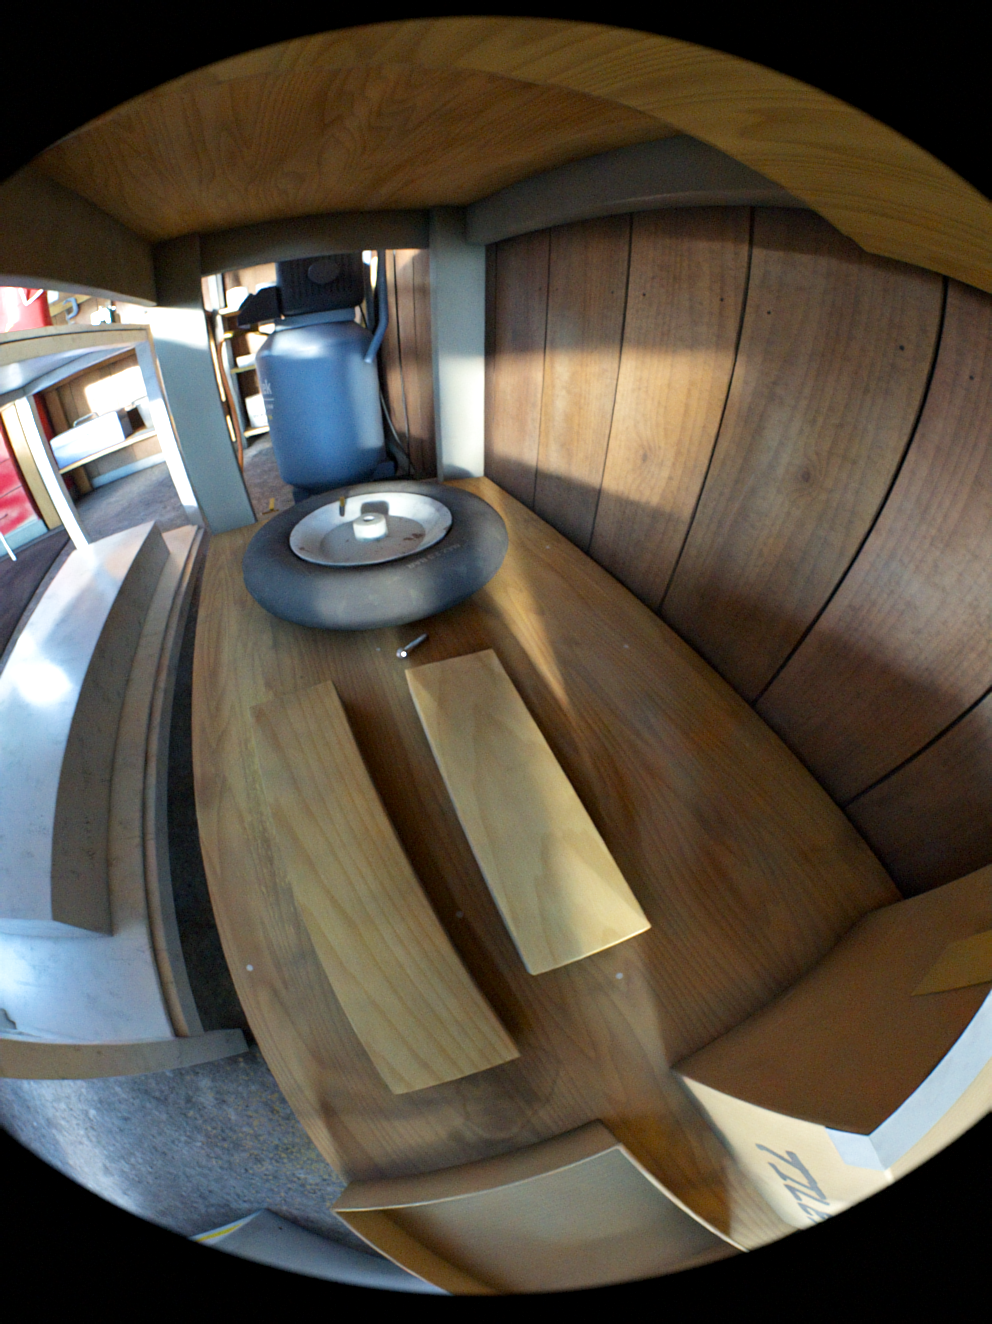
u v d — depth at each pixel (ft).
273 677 1.486
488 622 1.704
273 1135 0.632
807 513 0.980
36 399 3.751
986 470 0.428
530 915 0.826
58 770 1.064
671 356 1.133
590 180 0.682
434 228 1.381
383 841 0.954
